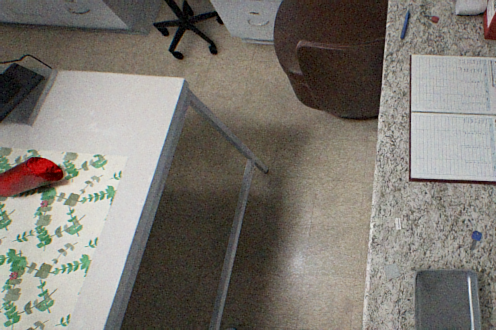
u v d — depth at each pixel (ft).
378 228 2.062
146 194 2.592
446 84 2.373
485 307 1.917
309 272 4.876
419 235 2.051
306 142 5.576
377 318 1.890
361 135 5.633
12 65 2.878
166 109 2.845
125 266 2.426
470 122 2.284
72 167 2.655
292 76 4.465
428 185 2.160
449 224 2.076
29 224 2.499
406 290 1.942
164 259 4.911
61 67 6.010
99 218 2.521
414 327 1.876
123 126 2.786
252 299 4.742
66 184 2.607
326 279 4.847
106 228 2.500
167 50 6.165
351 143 5.581
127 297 2.503
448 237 2.049
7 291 2.340
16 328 2.262
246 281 4.823
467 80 2.387
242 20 5.420
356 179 5.368
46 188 2.594
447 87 2.365
